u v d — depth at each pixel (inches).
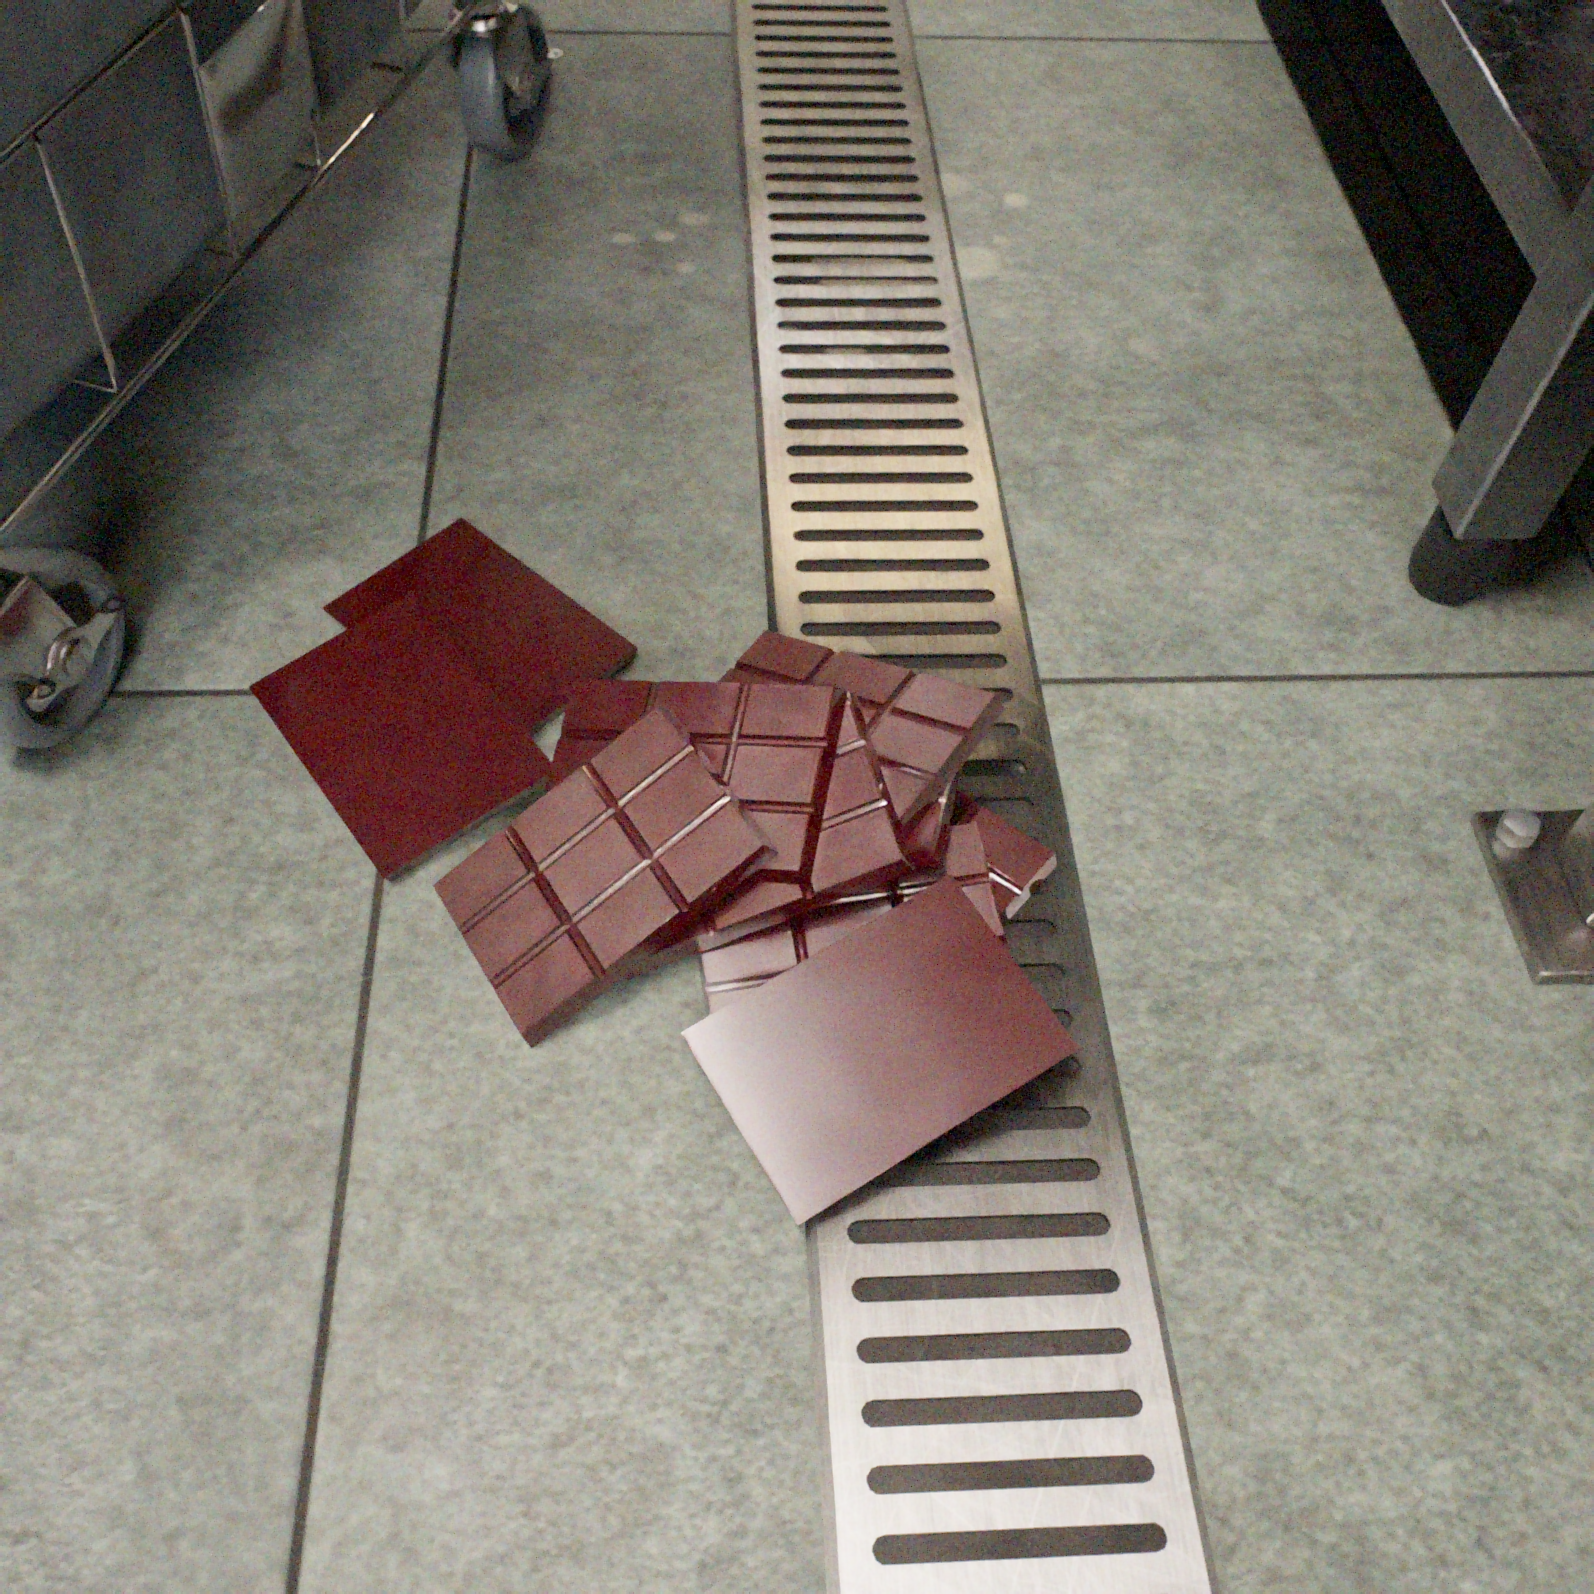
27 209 20.47
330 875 23.13
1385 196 35.14
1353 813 24.60
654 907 21.28
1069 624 26.81
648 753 22.21
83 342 22.34
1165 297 32.53
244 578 26.66
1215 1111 21.42
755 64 37.22
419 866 23.29
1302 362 31.41
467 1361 19.01
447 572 26.46
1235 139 36.31
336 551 27.14
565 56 37.31
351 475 28.30
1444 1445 18.88
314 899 22.87
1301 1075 21.80
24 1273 19.43
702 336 31.12
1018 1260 19.93
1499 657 26.75
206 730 24.66
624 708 23.23
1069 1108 21.31
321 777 23.70
